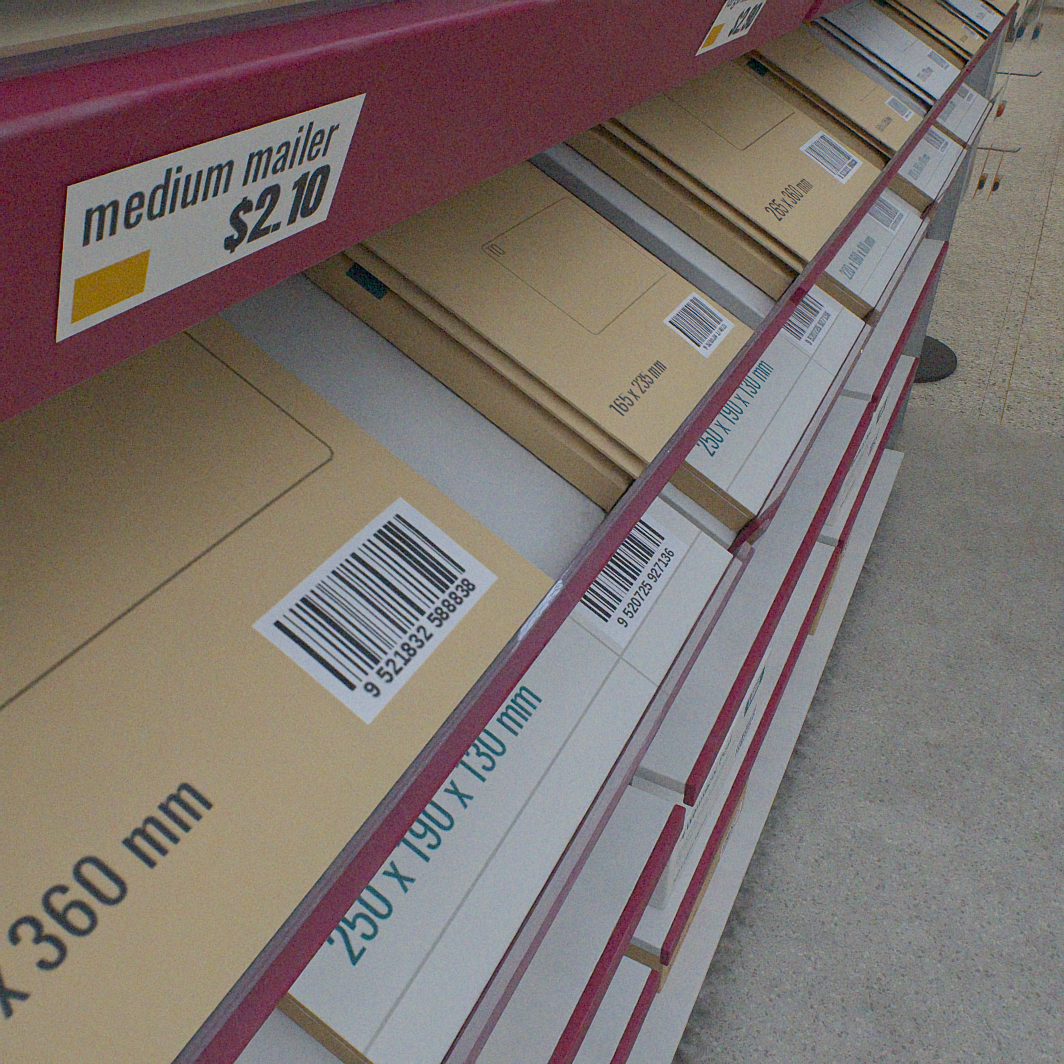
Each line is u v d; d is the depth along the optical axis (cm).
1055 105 723.5
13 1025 20.2
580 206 54.2
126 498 29.5
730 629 113.7
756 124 75.3
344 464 34.4
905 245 127.8
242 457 32.4
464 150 23.7
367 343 45.3
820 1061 143.7
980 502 269.9
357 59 16.7
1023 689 208.7
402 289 43.9
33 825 22.7
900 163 88.3
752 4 38.8
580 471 44.4
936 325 373.2
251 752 26.3
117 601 27.2
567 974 78.4
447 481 41.9
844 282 111.2
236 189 16.2
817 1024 148.5
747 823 163.8
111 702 25.4
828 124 91.1
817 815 181.6
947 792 185.7
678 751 98.2
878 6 138.6
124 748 24.8
